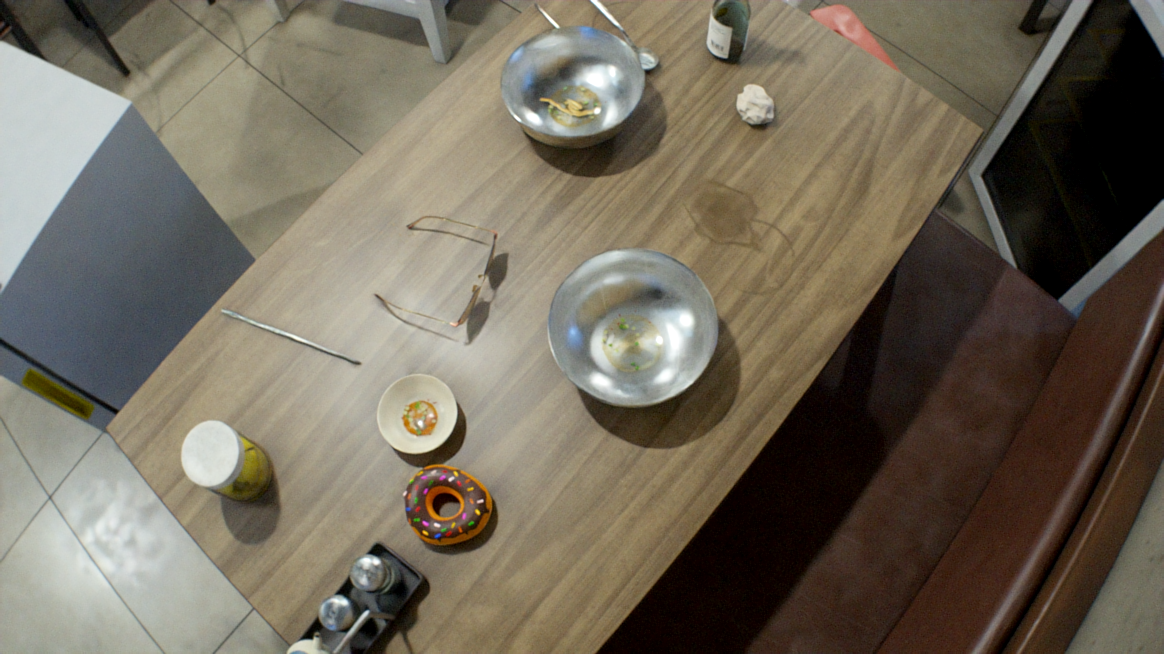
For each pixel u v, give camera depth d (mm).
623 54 1151
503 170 1147
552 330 981
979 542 986
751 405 1011
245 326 1064
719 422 1003
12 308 975
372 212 1126
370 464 990
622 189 1131
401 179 1146
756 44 1231
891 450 1254
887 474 1239
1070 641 714
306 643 856
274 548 948
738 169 1141
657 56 1207
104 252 1132
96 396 1232
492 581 934
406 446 982
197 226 1338
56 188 1005
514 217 1118
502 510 967
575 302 1032
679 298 1037
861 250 1090
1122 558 732
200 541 950
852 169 1140
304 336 1057
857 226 1104
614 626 911
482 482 980
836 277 1075
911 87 1199
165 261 1290
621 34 1241
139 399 1024
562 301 1006
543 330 1054
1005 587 785
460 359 1041
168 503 968
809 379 1022
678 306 1039
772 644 1144
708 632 1155
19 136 1049
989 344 1318
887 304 1350
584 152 1156
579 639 906
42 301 1033
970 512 1210
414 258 1097
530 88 1178
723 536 1211
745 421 1003
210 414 1016
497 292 1075
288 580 932
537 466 987
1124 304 1018
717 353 1038
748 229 1105
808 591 1173
